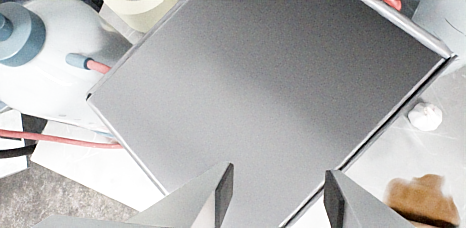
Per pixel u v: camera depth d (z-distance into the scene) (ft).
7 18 1.259
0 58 1.243
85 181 2.118
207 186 0.355
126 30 2.320
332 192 0.374
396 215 0.292
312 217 1.798
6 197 5.561
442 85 1.818
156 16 2.085
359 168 1.806
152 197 2.004
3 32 1.226
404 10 1.956
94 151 2.154
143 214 0.279
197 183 0.363
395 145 1.796
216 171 0.411
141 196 2.020
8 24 1.240
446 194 1.694
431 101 1.811
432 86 1.827
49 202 5.381
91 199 5.245
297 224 1.805
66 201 5.324
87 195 5.274
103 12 2.396
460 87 1.798
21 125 2.683
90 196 5.260
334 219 0.353
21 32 1.252
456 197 1.683
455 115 1.771
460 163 1.714
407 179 1.746
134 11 2.018
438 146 1.753
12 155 2.435
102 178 2.099
